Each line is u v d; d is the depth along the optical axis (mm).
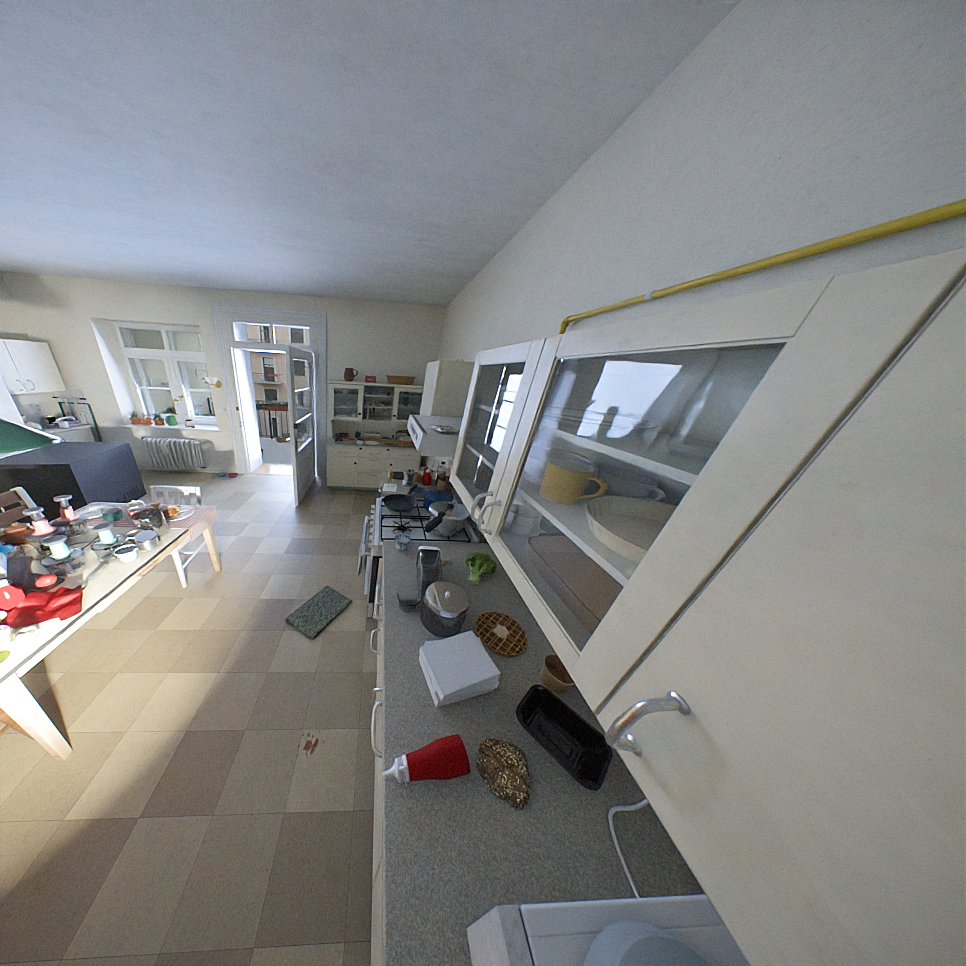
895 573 176
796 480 220
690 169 644
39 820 954
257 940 778
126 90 848
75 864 876
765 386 242
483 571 1211
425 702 762
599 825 567
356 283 2585
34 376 3016
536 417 597
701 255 606
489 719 733
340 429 3803
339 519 2990
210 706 1299
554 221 1176
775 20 515
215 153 1081
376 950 636
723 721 251
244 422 3793
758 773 227
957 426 160
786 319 233
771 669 225
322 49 706
